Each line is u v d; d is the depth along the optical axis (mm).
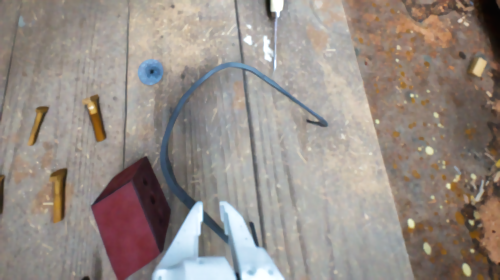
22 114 248
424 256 892
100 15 281
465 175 973
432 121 1035
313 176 231
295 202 224
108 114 248
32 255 212
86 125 245
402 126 1029
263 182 229
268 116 247
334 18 280
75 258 212
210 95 254
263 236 218
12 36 272
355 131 243
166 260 98
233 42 271
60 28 276
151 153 237
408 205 941
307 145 239
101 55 267
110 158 236
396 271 209
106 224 177
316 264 210
